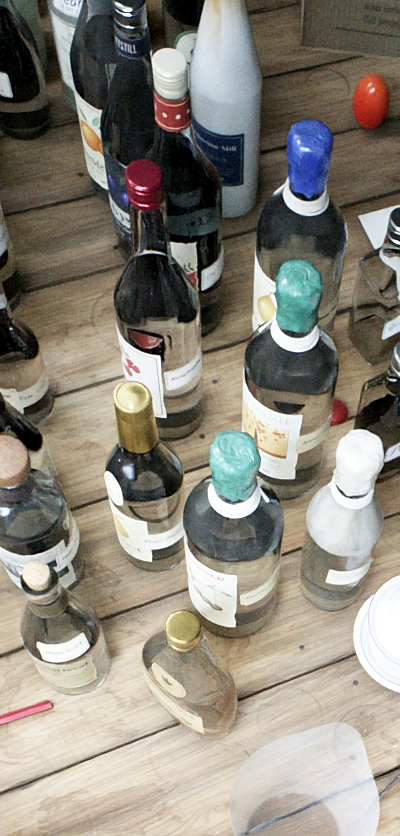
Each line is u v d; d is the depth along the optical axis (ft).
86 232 3.766
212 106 3.402
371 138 4.096
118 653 3.346
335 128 4.081
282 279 2.681
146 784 3.243
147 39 2.972
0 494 2.831
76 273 3.711
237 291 3.799
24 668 3.283
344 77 4.160
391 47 4.185
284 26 4.183
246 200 3.826
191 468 3.573
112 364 3.633
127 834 3.191
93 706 3.285
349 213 3.978
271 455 3.302
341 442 2.691
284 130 4.038
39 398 3.404
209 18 3.174
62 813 3.177
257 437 3.247
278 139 4.021
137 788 3.235
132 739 3.278
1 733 3.215
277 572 3.107
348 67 4.178
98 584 3.400
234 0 3.119
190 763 3.284
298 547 3.556
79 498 3.473
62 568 3.186
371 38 4.144
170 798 3.243
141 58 3.001
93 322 3.667
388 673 3.436
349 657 3.511
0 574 3.356
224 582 2.958
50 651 2.918
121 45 2.964
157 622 3.396
